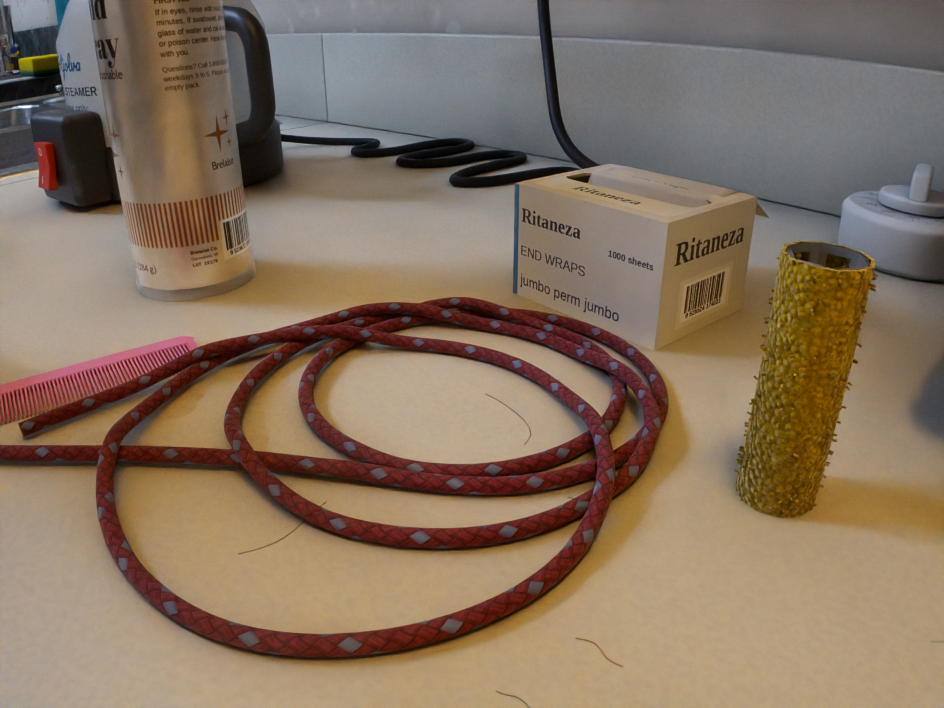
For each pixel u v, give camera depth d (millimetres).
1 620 137
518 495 177
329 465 180
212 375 236
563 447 187
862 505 168
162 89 258
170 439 201
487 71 558
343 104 705
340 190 462
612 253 249
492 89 561
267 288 306
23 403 216
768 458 162
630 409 213
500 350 249
